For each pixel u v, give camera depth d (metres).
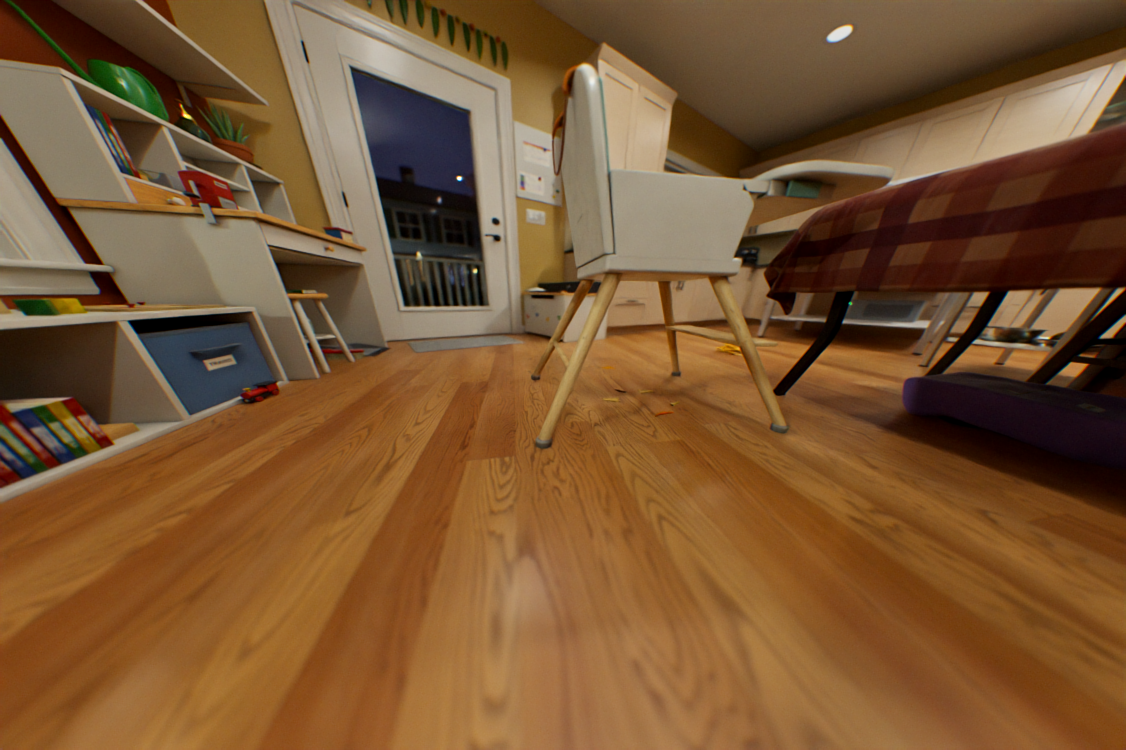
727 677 0.257
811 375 1.271
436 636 0.284
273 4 1.212
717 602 0.320
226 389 0.834
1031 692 0.251
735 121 2.864
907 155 2.401
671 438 0.688
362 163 1.554
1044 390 0.767
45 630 0.284
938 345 1.412
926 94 2.441
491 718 0.230
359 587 0.330
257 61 1.250
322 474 0.532
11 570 0.343
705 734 0.224
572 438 0.680
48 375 0.614
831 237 0.737
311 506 0.453
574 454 0.612
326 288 1.550
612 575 0.349
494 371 1.252
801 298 2.986
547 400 0.921
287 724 0.225
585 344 0.620
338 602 0.314
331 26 1.329
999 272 0.486
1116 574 0.361
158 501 0.458
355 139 1.506
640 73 1.906
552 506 0.461
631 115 2.005
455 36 1.577
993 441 0.699
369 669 0.259
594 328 0.620
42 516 0.424
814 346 0.901
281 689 0.245
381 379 1.112
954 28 1.848
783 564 0.367
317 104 1.384
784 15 1.782
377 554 0.372
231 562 0.358
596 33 1.925
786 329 3.115
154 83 1.030
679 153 2.772
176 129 0.912
